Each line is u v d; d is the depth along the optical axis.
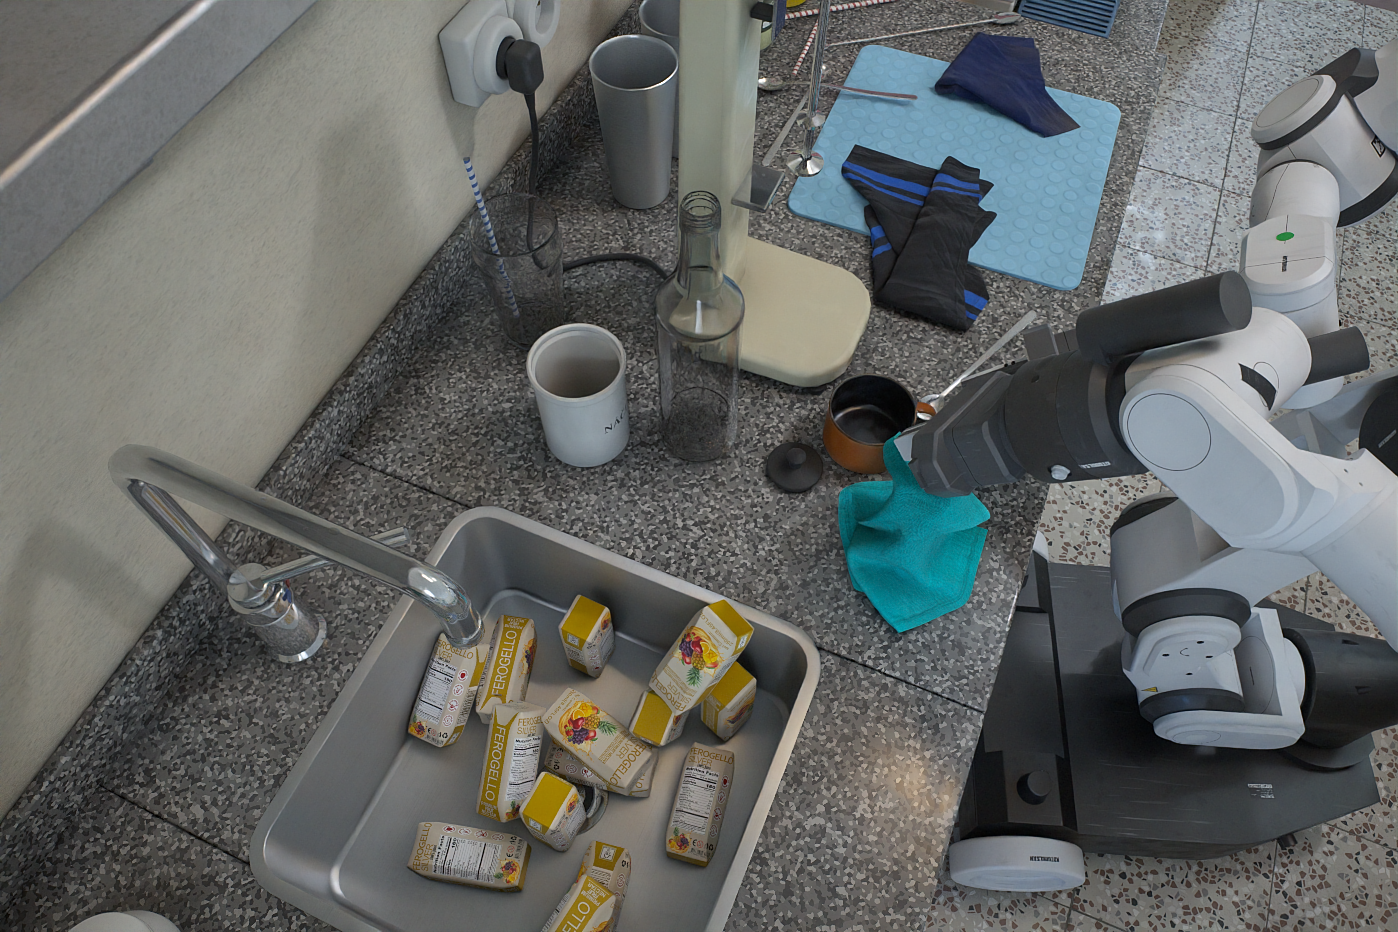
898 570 0.864
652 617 0.946
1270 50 2.727
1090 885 1.578
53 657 0.701
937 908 1.559
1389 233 2.354
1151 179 2.444
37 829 0.724
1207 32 2.767
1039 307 1.043
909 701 0.816
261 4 0.352
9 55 0.312
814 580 0.874
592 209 1.115
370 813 0.918
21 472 0.621
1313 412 1.020
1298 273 0.728
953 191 1.106
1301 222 0.773
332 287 0.860
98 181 0.314
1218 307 0.540
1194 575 1.101
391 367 0.971
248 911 0.728
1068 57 1.268
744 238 0.965
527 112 1.076
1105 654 1.606
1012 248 1.082
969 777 1.521
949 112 1.201
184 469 0.580
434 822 0.881
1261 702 1.441
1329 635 1.446
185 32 0.326
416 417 0.964
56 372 0.620
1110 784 1.496
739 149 0.839
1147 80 1.245
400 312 0.956
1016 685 1.555
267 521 0.564
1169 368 0.552
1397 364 2.143
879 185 1.128
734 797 0.928
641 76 1.046
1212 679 1.360
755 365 0.969
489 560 0.976
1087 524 1.927
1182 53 2.714
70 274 0.605
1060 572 1.684
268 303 0.788
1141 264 2.292
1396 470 0.921
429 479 0.926
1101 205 1.125
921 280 1.033
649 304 1.041
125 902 0.730
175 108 0.333
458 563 0.925
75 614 0.707
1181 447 0.550
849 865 0.748
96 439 0.670
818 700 0.817
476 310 1.036
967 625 0.852
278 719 0.805
